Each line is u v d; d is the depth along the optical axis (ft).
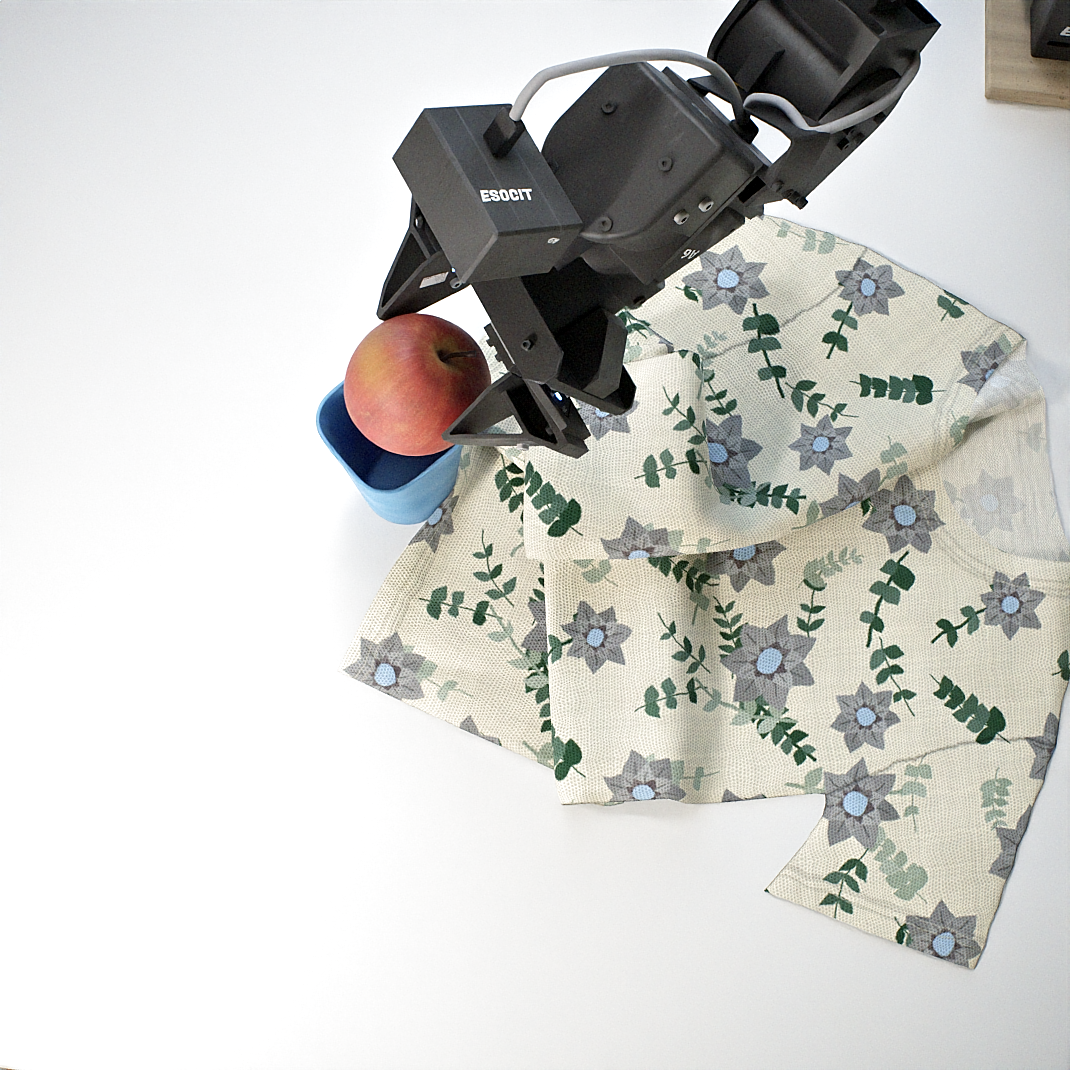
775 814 3.199
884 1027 3.101
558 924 3.152
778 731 3.230
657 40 3.598
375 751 3.233
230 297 3.459
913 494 3.341
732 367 3.407
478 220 2.392
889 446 3.312
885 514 3.331
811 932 3.145
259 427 3.391
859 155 3.529
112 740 3.240
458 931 3.150
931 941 3.131
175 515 3.348
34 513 3.351
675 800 3.155
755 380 3.400
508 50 3.594
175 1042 3.101
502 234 2.380
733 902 3.160
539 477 3.254
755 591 3.296
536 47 3.595
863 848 3.175
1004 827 3.181
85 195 3.520
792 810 3.201
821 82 2.595
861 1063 3.085
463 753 3.231
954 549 3.314
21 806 3.209
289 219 3.501
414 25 3.611
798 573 3.304
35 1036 3.102
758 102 2.612
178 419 3.396
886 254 3.474
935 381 3.389
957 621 3.279
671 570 3.255
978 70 3.579
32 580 3.318
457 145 2.425
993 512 3.335
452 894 3.167
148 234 3.496
